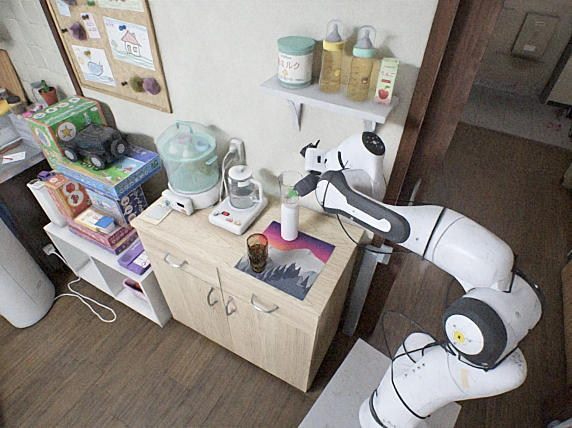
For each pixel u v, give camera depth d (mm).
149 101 1537
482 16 825
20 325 1894
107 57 1489
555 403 1591
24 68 1897
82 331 1931
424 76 930
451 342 584
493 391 604
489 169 3163
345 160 826
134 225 1396
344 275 1389
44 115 1548
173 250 1382
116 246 1735
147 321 1988
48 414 1614
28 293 1840
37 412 1618
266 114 1282
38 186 1702
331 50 918
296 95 995
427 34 870
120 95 1605
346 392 1121
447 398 689
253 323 1449
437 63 895
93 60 1545
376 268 1583
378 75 996
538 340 1942
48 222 1985
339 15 944
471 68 907
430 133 1072
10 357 1807
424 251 648
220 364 1818
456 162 3233
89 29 1432
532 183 3024
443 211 647
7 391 1681
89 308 2038
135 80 1458
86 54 1509
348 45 983
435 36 858
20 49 1799
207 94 1361
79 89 1744
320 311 1122
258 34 1096
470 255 582
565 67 3893
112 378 1748
